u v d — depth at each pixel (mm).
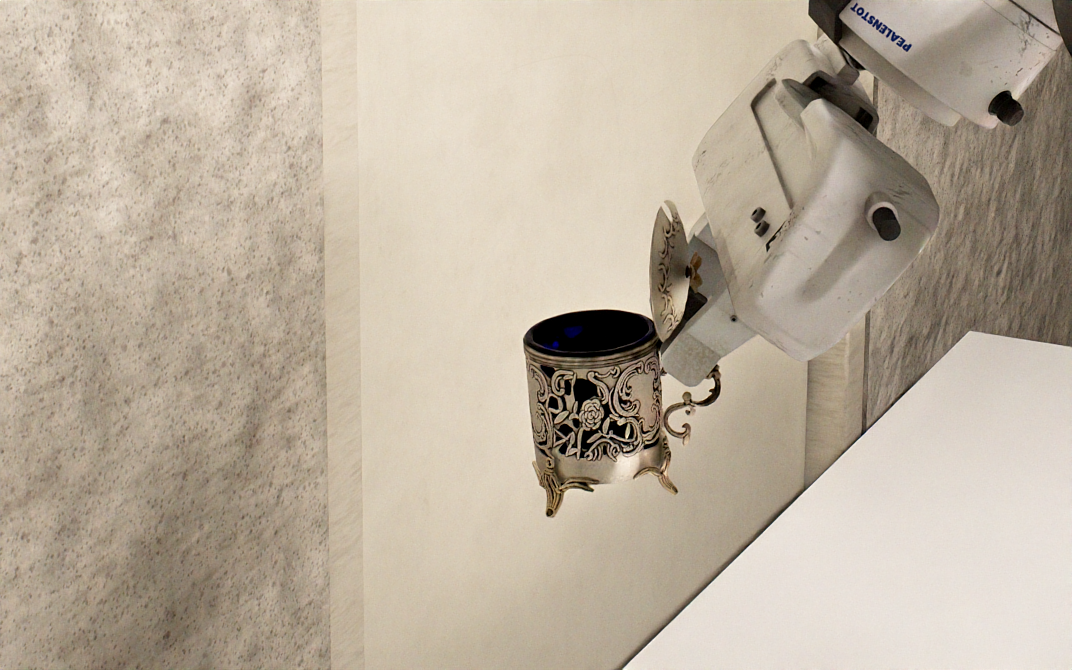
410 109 1429
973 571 1711
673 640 1609
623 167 1698
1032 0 1018
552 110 1592
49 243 1087
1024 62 1031
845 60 1113
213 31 1183
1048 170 2535
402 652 1486
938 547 1745
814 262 973
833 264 975
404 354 1452
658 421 1080
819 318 977
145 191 1147
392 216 1423
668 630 1622
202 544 1219
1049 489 1839
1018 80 1037
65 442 1112
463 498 1537
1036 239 2521
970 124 2280
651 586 1815
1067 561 1728
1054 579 1702
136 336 1152
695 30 1784
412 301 1454
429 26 1439
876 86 2043
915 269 2179
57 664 1123
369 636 1448
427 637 1513
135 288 1148
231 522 1240
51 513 1108
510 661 1619
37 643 1108
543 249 1601
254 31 1215
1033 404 1990
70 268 1102
